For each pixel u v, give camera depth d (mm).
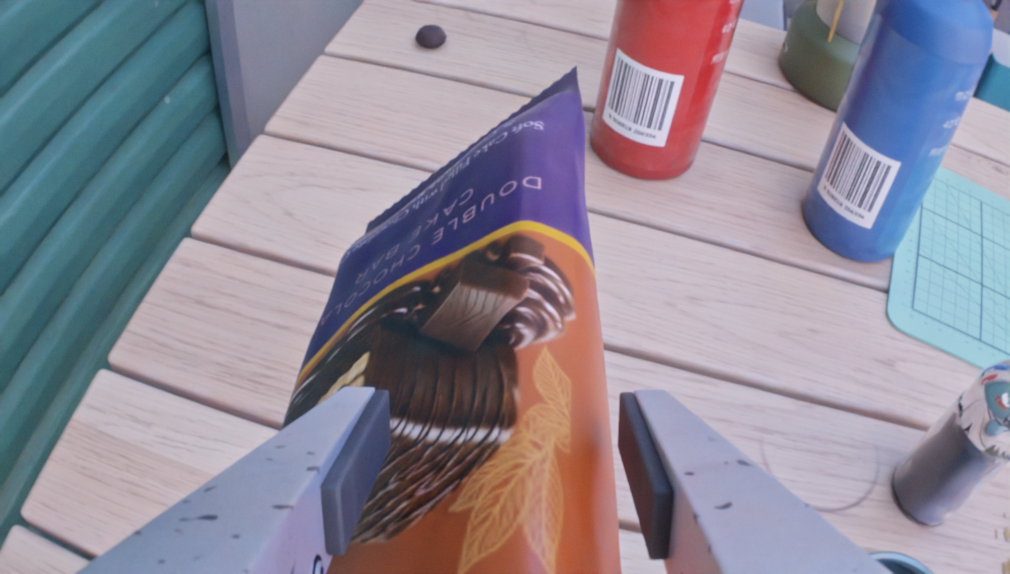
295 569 68
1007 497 361
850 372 406
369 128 492
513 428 100
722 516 66
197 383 365
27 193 579
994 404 289
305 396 151
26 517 309
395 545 96
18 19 498
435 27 551
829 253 462
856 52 525
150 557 56
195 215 890
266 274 411
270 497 70
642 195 476
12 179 555
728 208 477
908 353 418
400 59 543
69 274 668
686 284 434
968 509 356
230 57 820
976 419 298
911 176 404
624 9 417
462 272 143
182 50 751
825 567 56
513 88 534
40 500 314
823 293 440
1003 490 364
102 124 657
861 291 445
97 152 662
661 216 466
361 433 93
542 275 130
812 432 380
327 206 446
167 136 776
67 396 713
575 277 135
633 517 344
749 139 524
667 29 403
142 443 340
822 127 545
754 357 407
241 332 386
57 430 698
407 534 96
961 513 354
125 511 318
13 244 572
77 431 339
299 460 80
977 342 426
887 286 451
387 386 130
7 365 598
